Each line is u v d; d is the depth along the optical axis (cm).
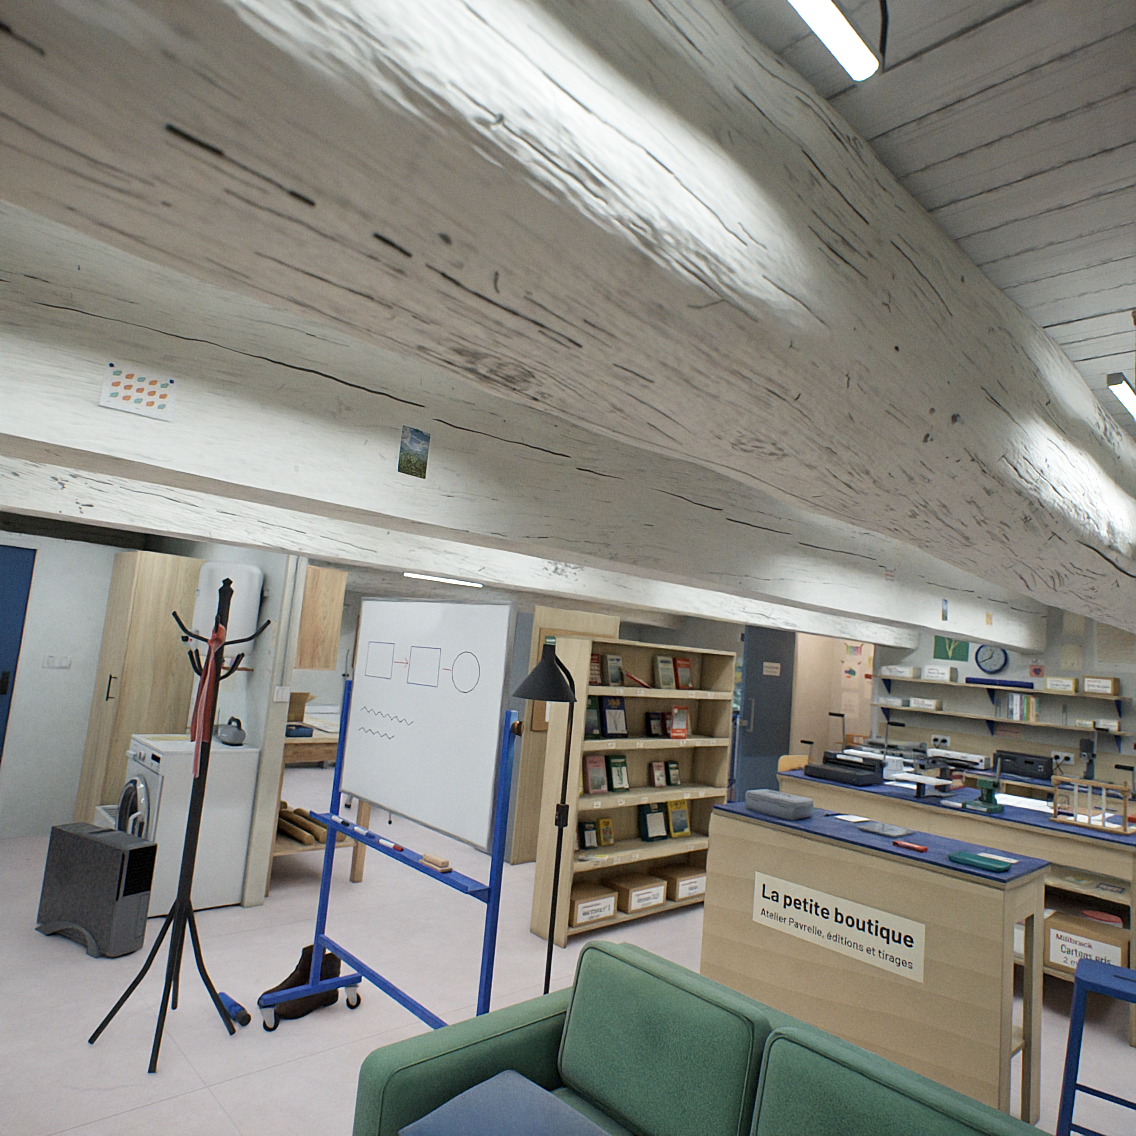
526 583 386.9
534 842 562.6
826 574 386.3
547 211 79.6
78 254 166.7
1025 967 283.5
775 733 768.9
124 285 172.5
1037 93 115.2
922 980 273.3
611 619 623.4
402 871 511.7
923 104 119.3
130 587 507.8
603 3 80.4
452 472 232.2
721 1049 171.9
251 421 191.2
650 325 97.1
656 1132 175.9
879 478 148.3
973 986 261.6
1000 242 154.8
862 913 291.7
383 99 66.3
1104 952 365.5
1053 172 132.1
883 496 158.6
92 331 168.1
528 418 253.3
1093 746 575.7
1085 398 197.1
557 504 261.5
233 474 188.3
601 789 452.4
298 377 199.7
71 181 67.5
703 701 528.2
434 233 77.5
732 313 100.0
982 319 147.9
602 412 118.2
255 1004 316.3
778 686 774.5
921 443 141.6
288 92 63.5
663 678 495.7
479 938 408.3
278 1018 297.7
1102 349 197.9
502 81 70.3
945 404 138.2
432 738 273.4
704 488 318.4
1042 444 174.5
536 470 255.2
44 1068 260.0
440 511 229.2
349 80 64.4
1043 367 173.6
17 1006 298.0
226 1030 294.4
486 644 258.6
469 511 236.4
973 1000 261.0
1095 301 174.7
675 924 457.2
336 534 316.8
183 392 180.5
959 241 155.7
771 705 765.0
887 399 129.0
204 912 409.7
